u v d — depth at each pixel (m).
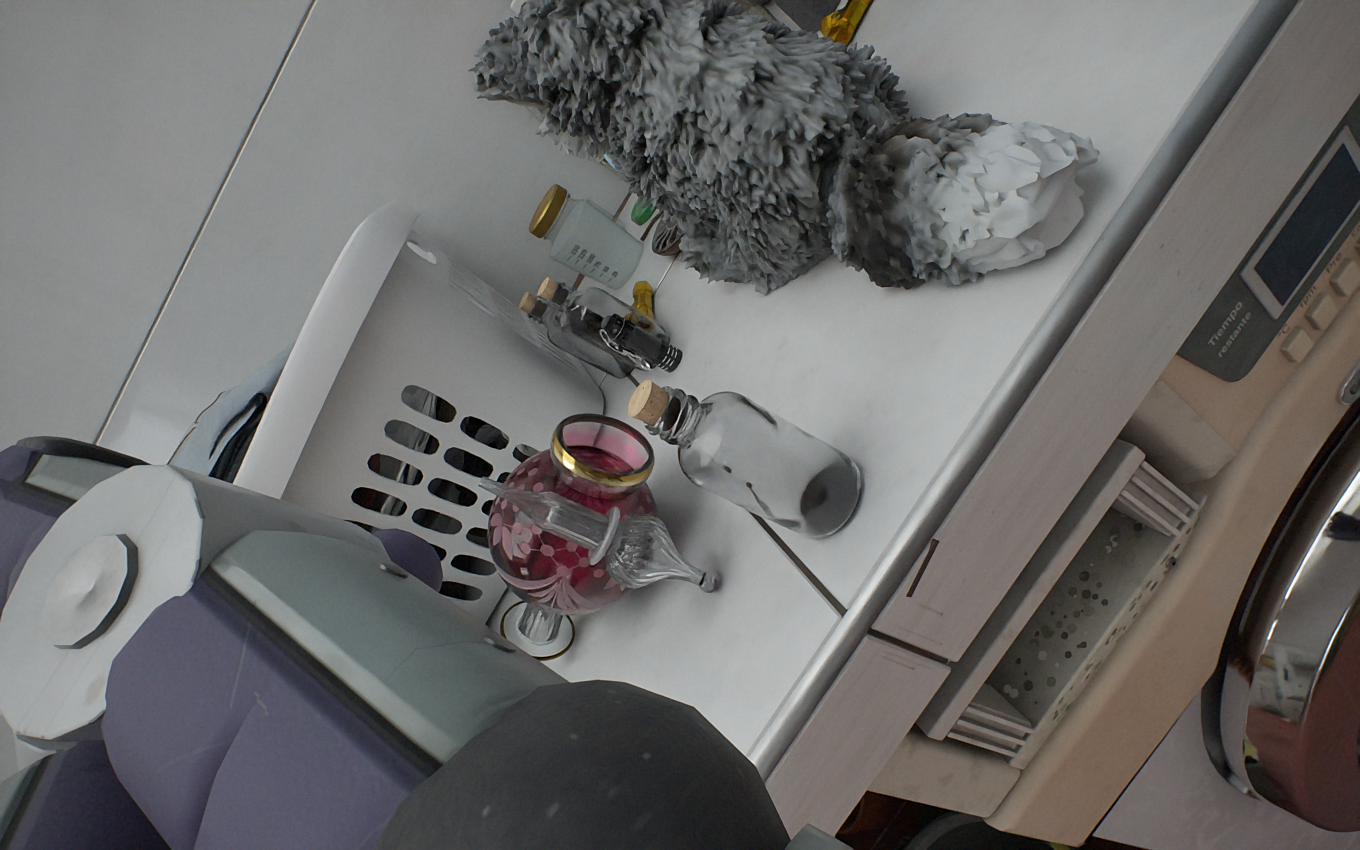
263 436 0.402
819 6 0.511
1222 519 0.341
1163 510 0.331
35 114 0.592
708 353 0.438
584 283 0.788
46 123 0.596
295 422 0.404
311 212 0.689
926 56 0.377
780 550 0.294
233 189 0.660
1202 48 0.229
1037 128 0.225
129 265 0.651
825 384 0.320
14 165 0.598
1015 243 0.231
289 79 0.646
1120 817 0.441
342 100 0.666
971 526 0.245
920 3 0.410
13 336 0.639
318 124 0.666
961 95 0.333
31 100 0.588
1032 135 0.226
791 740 0.251
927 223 0.251
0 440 0.662
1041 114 0.280
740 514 0.330
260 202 0.671
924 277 0.271
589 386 0.547
